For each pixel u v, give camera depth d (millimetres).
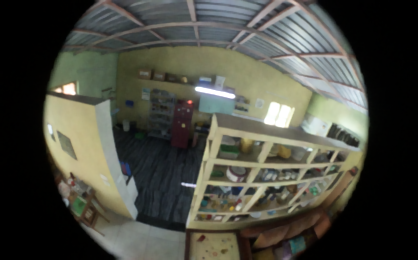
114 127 4410
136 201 2060
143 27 1526
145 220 1727
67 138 867
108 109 968
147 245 1235
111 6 628
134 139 4114
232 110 4187
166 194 2501
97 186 1222
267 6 830
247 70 3952
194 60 3814
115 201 1344
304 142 874
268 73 3972
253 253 1065
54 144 955
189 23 1560
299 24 923
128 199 1481
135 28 1514
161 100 4007
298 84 4088
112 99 3804
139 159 3299
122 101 4275
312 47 1213
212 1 987
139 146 3846
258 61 3813
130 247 1046
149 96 3881
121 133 4196
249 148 1008
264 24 1312
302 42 1277
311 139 970
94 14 641
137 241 1232
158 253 1152
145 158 3419
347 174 1335
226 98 4114
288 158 1058
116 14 909
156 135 4540
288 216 1719
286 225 1286
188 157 3992
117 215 1550
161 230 1639
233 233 1478
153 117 4234
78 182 1097
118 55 3526
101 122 882
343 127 2406
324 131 3340
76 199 885
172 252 1252
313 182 2463
